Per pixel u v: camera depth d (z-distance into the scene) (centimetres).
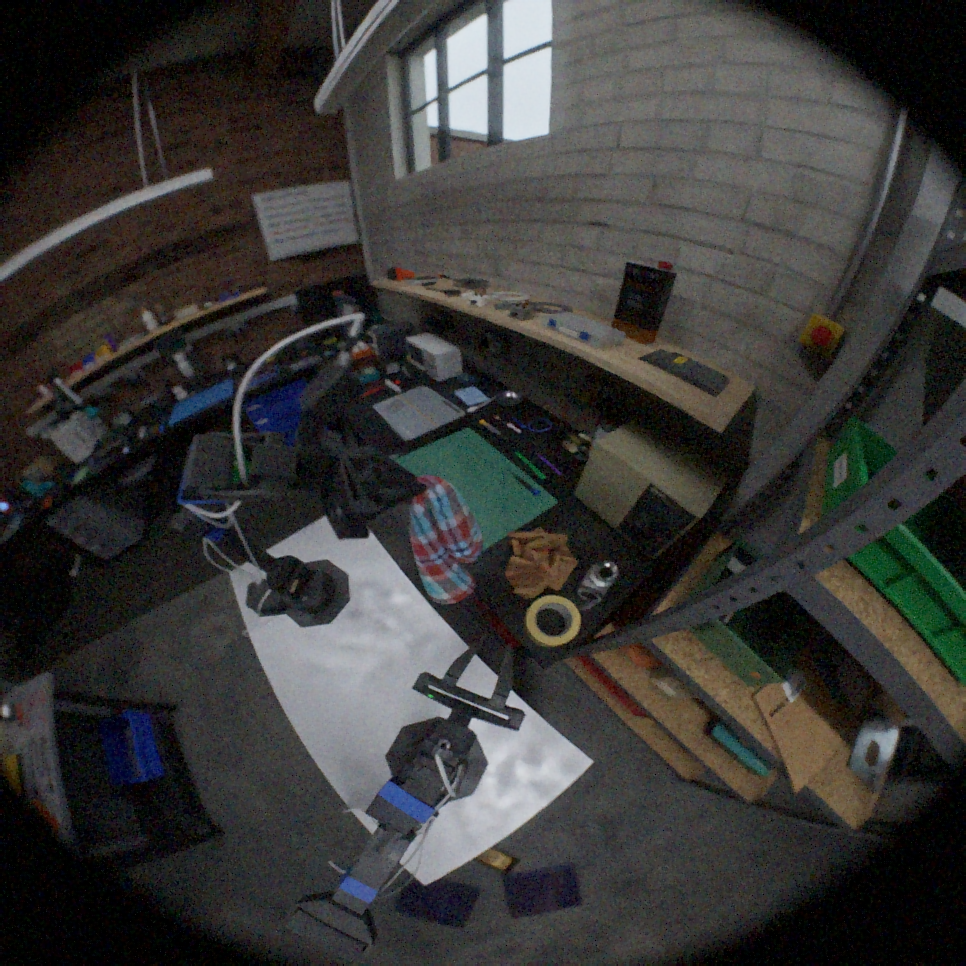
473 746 43.9
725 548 54.5
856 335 24.5
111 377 108.4
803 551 18.3
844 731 21.1
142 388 130.7
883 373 21.0
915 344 15.9
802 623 36.8
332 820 56.1
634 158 38.4
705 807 51.6
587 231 61.0
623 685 67.4
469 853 26.5
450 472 90.9
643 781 67.2
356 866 12.2
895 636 11.0
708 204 35.2
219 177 81.1
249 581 69.3
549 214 65.4
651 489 58.3
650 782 66.3
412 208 109.1
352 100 78.6
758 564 25.0
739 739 45.5
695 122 23.6
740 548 51.1
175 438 167.7
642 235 51.1
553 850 49.9
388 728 46.6
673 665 43.3
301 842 45.5
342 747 42.4
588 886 34.9
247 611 62.9
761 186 24.9
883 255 15.2
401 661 57.8
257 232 120.4
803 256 27.6
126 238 69.7
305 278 161.6
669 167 35.0
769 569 22.1
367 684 53.4
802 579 18.9
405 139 88.4
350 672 55.1
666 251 49.3
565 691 99.9
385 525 161.3
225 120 55.5
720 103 17.1
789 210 24.1
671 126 27.3
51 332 64.2
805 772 18.8
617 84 25.4
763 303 39.4
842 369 29.2
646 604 85.1
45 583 96.2
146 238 78.3
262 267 138.5
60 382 72.5
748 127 17.8
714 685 38.0
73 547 97.9
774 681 30.5
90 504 98.9
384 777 38.5
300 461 21.6
